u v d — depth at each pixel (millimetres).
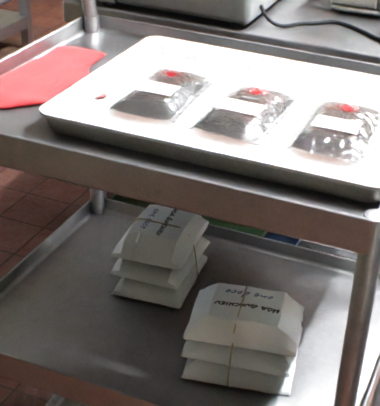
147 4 1355
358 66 1214
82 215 1483
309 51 1285
